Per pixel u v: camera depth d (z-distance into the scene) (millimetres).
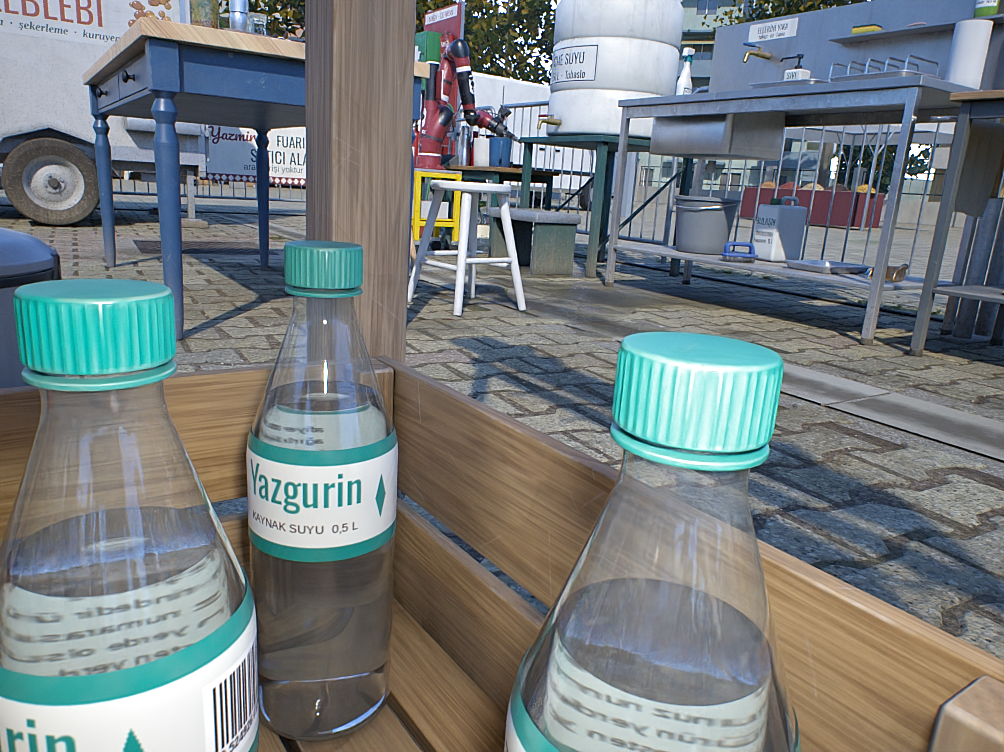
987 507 1178
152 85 1742
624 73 3737
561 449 295
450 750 323
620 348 142
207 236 4764
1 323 635
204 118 2797
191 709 167
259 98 1898
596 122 3813
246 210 7890
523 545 320
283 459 287
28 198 4587
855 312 3260
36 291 153
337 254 283
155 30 1702
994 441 1542
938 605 874
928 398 1864
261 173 3361
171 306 166
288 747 338
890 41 2901
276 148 7470
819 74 3164
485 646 354
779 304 3351
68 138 4756
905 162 2350
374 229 437
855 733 199
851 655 198
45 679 153
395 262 450
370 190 430
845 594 199
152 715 161
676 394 130
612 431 145
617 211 3483
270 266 3519
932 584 922
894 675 188
